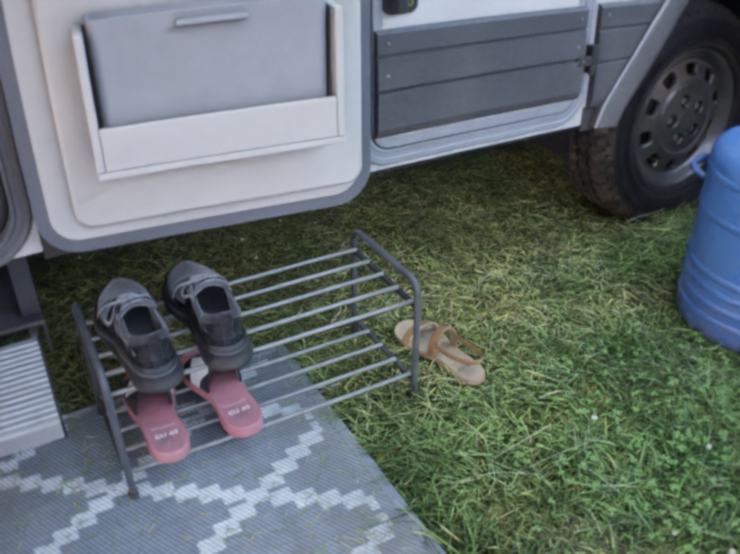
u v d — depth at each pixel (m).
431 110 1.466
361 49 1.176
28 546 1.174
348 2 1.109
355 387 1.522
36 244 1.229
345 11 1.115
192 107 1.037
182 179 1.159
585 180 2.053
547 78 1.574
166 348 1.152
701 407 1.462
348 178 1.267
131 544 1.187
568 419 1.442
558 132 1.839
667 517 1.217
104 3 0.984
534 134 1.674
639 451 1.360
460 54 1.437
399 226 2.137
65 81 1.018
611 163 1.942
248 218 1.258
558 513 1.243
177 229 1.221
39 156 1.077
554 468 1.333
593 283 1.861
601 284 1.859
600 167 1.960
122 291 1.308
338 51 1.060
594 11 1.575
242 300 1.817
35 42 0.993
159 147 1.036
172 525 1.223
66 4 0.966
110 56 0.959
